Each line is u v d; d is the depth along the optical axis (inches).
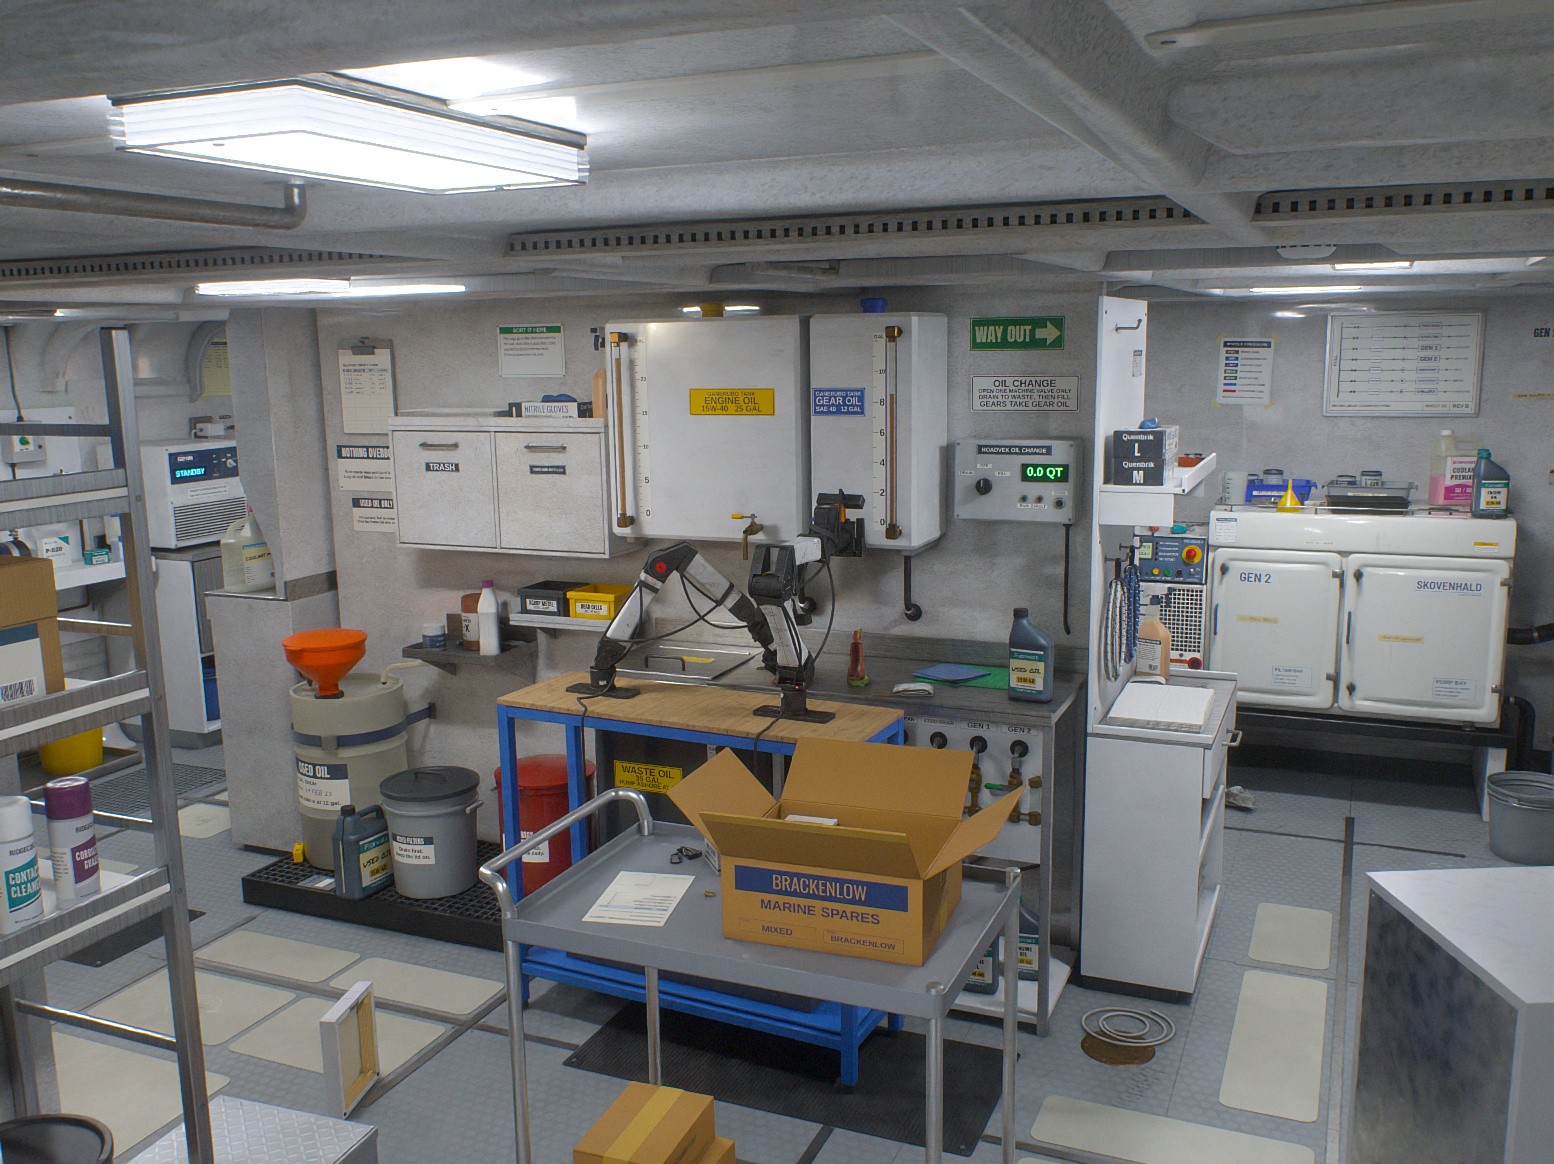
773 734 125.67
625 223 75.18
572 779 152.16
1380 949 91.45
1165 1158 117.88
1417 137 33.82
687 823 152.50
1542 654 215.67
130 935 166.37
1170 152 38.54
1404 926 88.14
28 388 231.24
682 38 29.48
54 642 81.75
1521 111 32.46
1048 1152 119.04
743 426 147.56
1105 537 143.52
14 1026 96.90
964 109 39.37
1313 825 196.64
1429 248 84.35
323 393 184.48
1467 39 30.96
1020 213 67.23
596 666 139.50
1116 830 143.83
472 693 183.45
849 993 78.74
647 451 152.76
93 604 244.23
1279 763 225.08
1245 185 45.19
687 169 51.10
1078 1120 123.81
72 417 238.51
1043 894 136.03
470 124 37.58
